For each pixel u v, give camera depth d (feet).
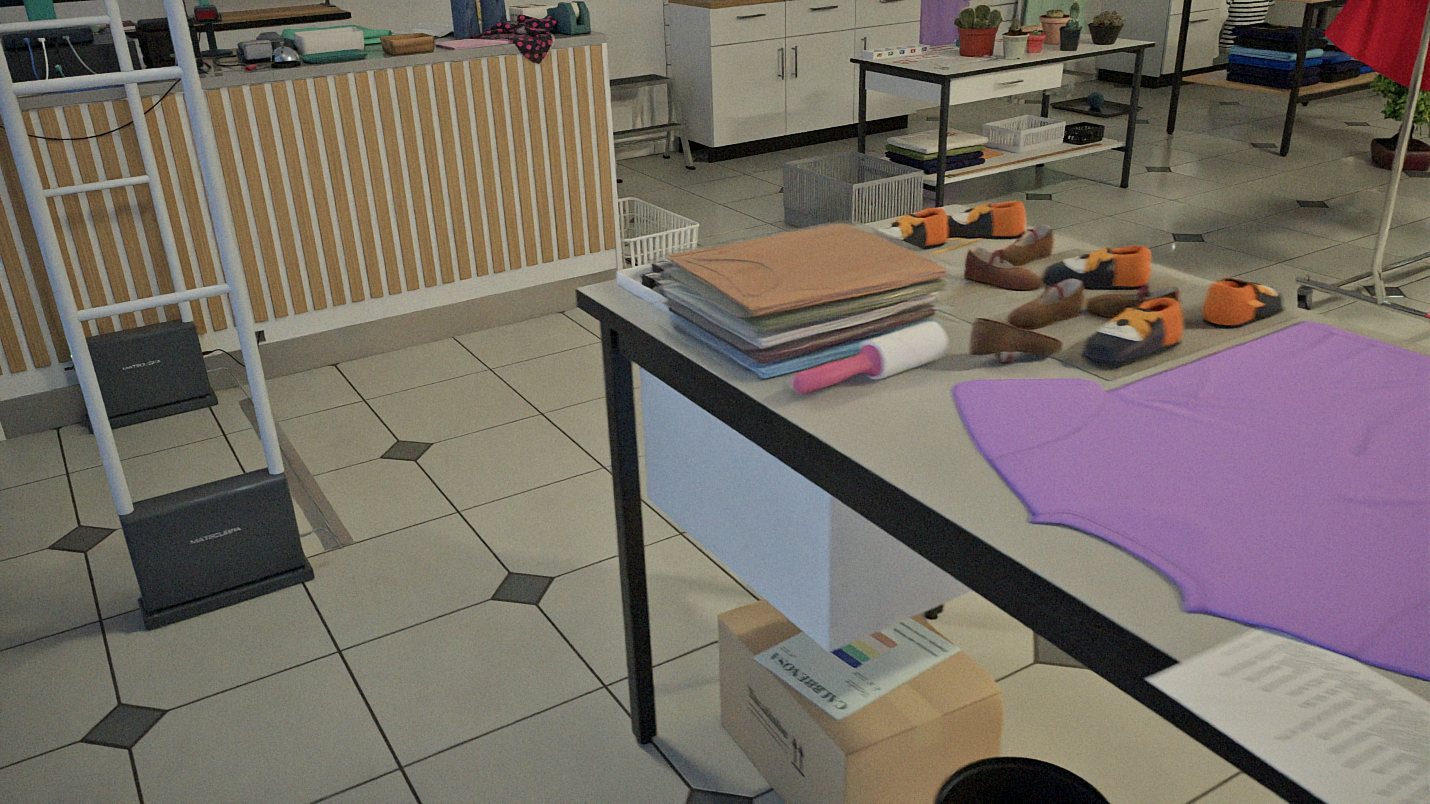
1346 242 14.744
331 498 9.590
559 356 12.214
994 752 6.054
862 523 4.724
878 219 15.281
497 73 12.052
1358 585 3.153
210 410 11.286
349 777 6.611
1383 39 10.949
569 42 12.343
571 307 13.485
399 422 10.877
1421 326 12.125
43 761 6.827
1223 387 4.329
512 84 12.177
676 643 7.638
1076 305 5.015
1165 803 6.216
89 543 9.072
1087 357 4.586
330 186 11.593
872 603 4.931
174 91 10.550
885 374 4.492
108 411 10.902
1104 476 3.748
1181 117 21.830
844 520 4.662
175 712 7.186
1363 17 10.902
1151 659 2.990
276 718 7.100
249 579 8.257
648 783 6.484
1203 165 18.516
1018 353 4.729
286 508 8.215
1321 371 4.428
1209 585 3.170
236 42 15.478
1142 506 3.562
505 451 10.256
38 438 10.837
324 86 11.208
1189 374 4.457
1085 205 16.684
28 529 9.304
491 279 12.856
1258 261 14.184
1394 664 2.859
